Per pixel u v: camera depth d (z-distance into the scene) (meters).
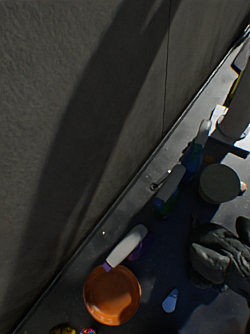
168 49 0.334
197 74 0.590
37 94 0.168
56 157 0.242
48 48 0.151
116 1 0.179
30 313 0.416
